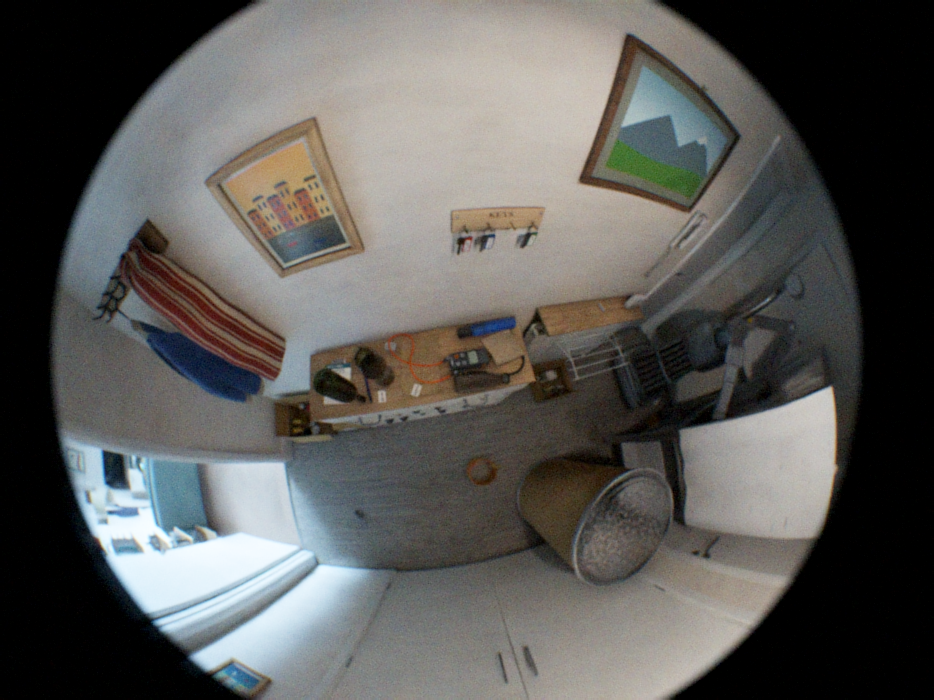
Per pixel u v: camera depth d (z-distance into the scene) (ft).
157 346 1.117
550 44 0.344
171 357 1.331
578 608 1.658
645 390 4.737
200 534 2.439
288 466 4.765
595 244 2.071
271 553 3.085
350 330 2.797
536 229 1.645
